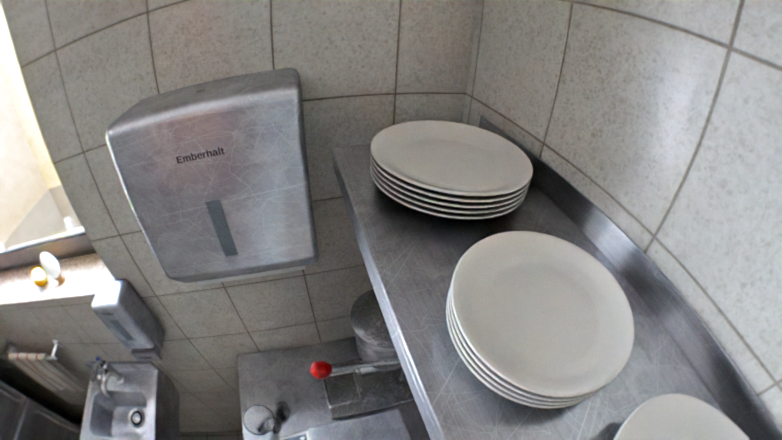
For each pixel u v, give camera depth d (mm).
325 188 589
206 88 354
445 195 305
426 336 225
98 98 320
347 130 530
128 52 305
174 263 427
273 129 361
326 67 449
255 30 373
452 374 200
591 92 283
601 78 263
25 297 443
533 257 257
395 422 631
